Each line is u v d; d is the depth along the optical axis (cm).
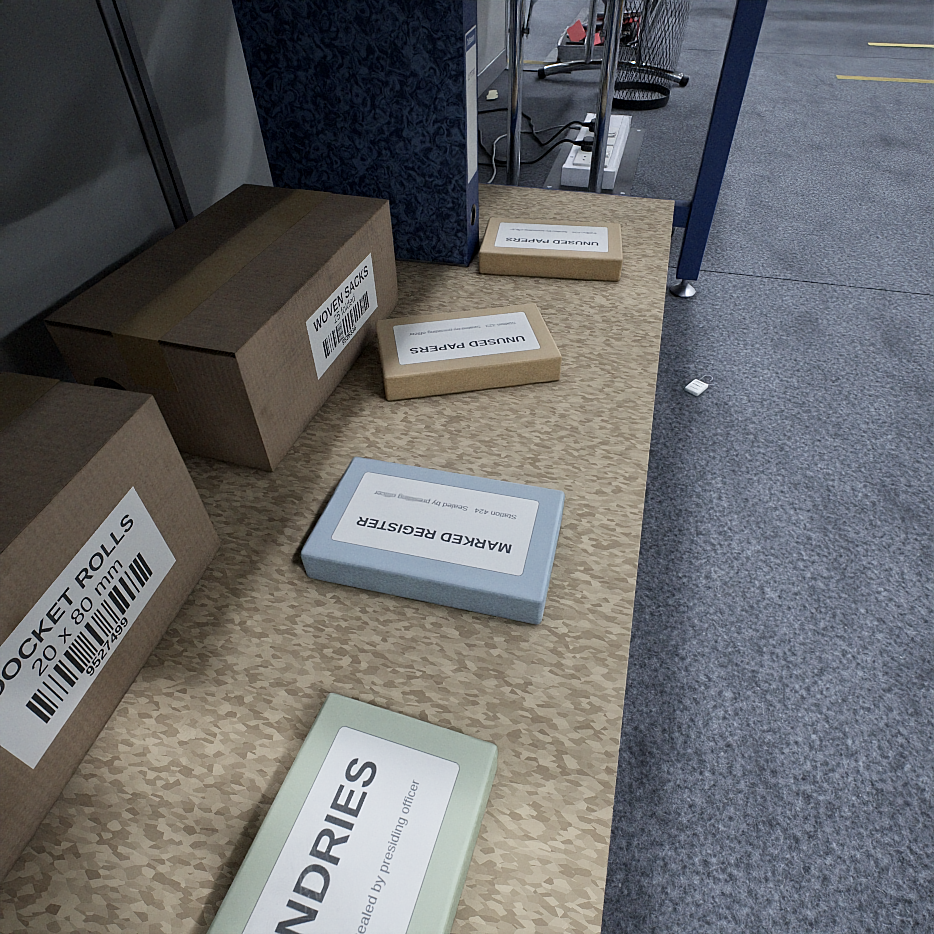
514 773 42.2
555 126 189.9
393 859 35.6
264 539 56.7
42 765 39.5
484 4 209.0
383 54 76.4
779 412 96.6
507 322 75.6
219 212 74.0
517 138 132.4
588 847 39.0
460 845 36.0
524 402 70.3
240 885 34.7
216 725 44.7
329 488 61.2
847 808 56.9
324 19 75.3
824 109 206.0
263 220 72.1
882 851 54.5
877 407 97.2
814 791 58.0
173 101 84.1
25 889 37.8
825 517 81.5
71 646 40.3
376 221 74.1
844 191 157.5
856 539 78.9
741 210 150.0
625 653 48.3
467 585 48.8
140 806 41.0
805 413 96.4
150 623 47.9
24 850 39.2
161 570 48.1
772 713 63.2
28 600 36.6
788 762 59.8
